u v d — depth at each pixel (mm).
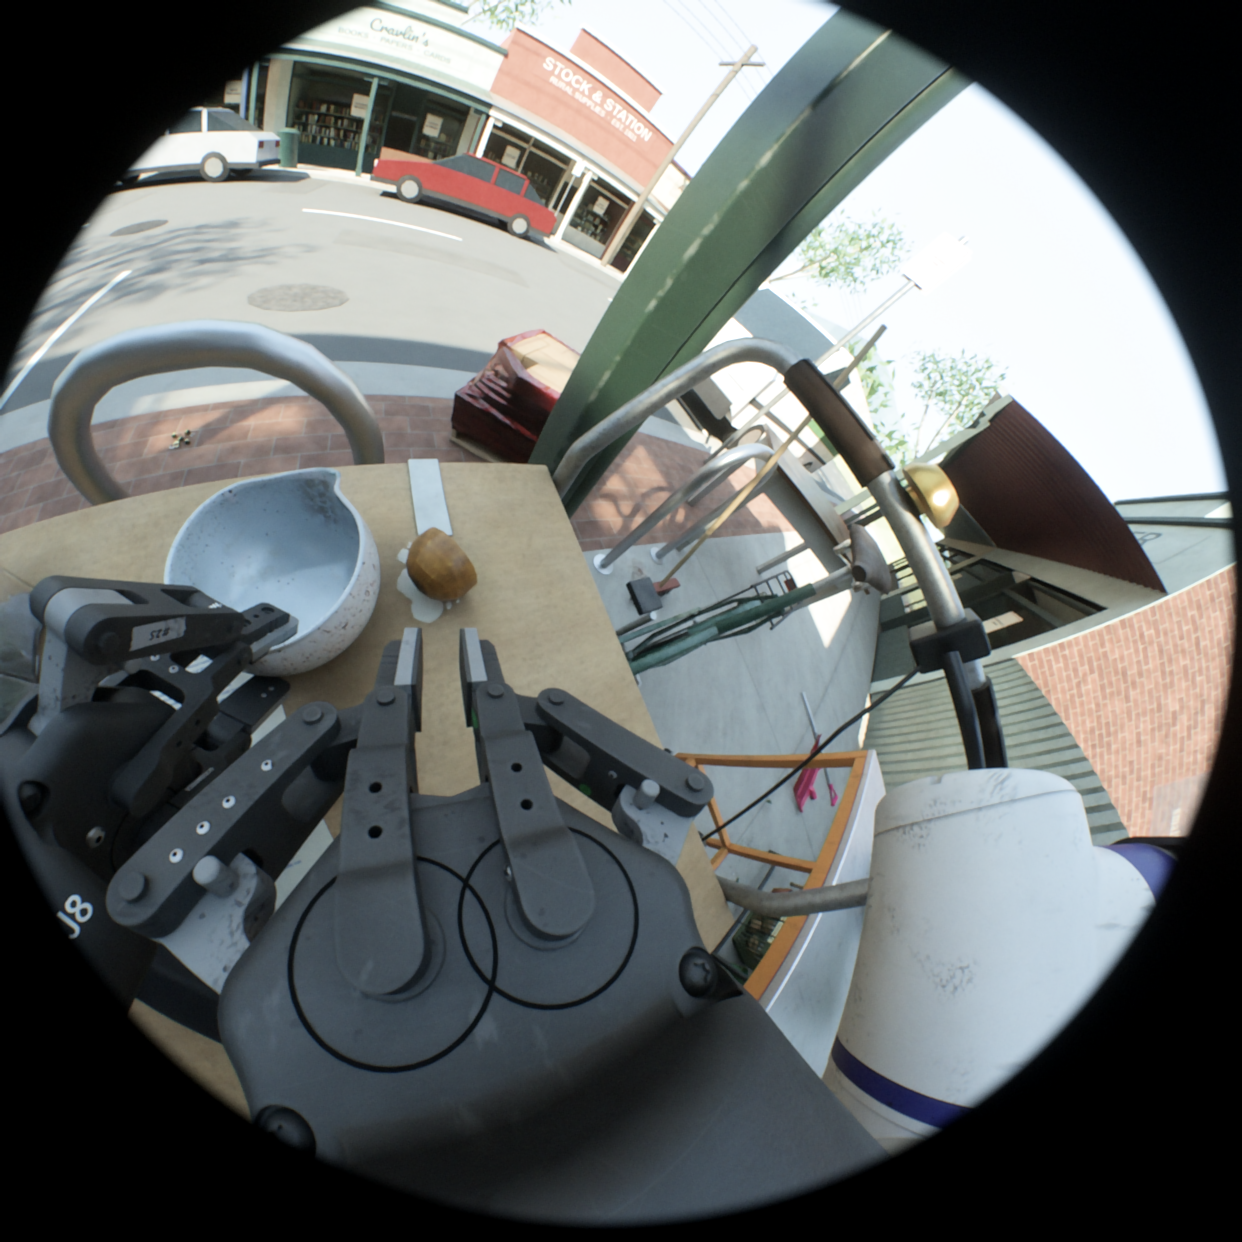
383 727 57
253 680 98
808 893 174
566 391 420
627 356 324
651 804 66
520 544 268
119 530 74
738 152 115
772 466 903
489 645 111
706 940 187
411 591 199
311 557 153
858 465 168
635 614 1324
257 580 127
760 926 892
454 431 1125
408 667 80
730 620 657
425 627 196
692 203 173
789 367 186
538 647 238
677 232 201
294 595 142
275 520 132
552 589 267
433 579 170
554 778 200
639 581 741
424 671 184
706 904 206
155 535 94
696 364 223
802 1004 151
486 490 271
